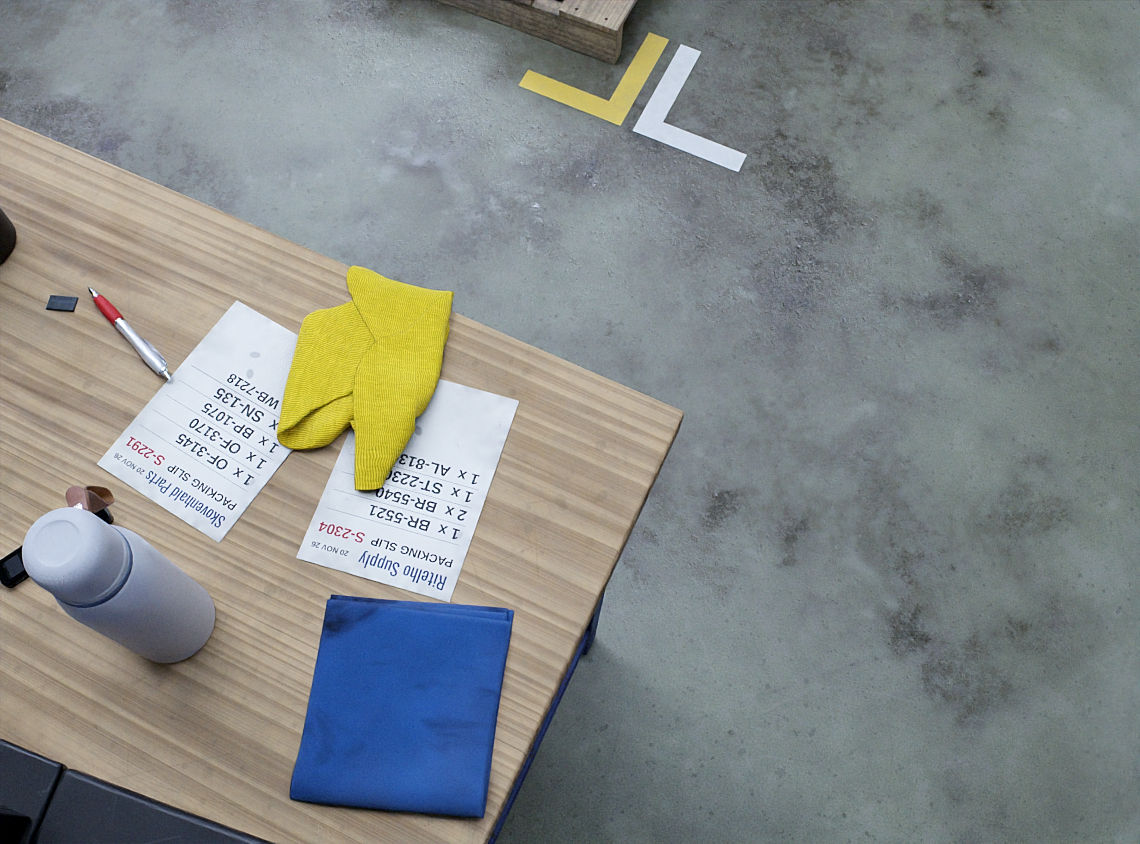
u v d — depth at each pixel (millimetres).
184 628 781
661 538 1826
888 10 2354
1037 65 2305
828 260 2073
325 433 900
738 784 1664
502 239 2070
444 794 782
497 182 2126
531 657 841
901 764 1684
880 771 1679
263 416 919
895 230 2107
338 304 969
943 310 2034
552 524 888
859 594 1797
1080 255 2098
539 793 1649
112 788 763
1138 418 1952
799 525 1844
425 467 904
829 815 1649
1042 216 2134
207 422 915
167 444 905
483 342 957
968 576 1816
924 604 1793
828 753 1688
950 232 2110
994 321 2028
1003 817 1653
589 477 906
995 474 1896
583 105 2212
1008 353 2000
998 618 1787
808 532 1840
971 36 2332
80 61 2227
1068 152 2206
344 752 799
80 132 2147
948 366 1984
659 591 1787
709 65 2269
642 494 901
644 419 931
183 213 1004
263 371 937
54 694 817
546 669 838
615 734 1689
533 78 2237
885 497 1871
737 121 2208
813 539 1835
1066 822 1652
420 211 2091
